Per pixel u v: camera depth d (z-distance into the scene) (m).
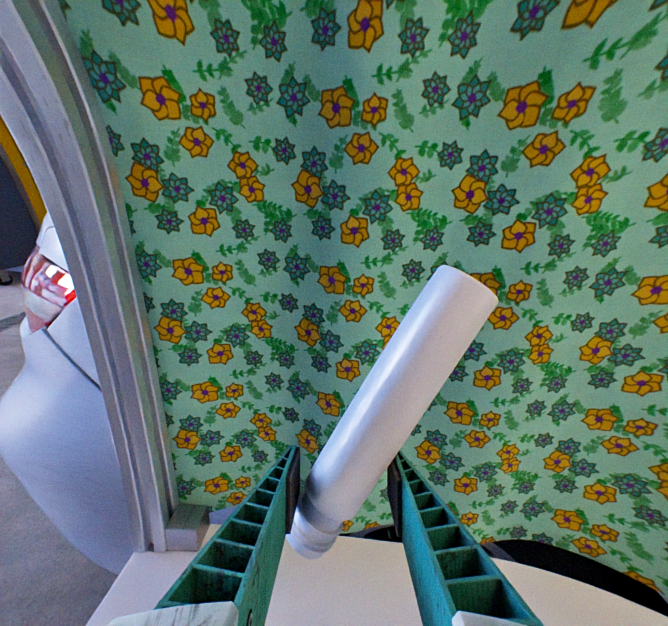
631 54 0.306
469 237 0.369
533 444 0.460
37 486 0.872
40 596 1.230
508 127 0.329
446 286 0.134
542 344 0.399
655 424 0.437
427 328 0.133
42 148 0.316
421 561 0.113
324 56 0.322
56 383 0.794
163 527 0.484
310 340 0.431
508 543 0.731
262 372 0.464
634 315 0.393
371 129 0.329
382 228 0.361
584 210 0.345
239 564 0.106
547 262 0.363
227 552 0.107
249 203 0.381
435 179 0.350
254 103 0.346
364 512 0.513
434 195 0.356
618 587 0.959
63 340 0.759
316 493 0.153
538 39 0.308
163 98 0.340
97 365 0.394
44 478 0.844
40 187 0.327
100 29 0.324
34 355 0.822
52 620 1.181
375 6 0.300
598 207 0.345
